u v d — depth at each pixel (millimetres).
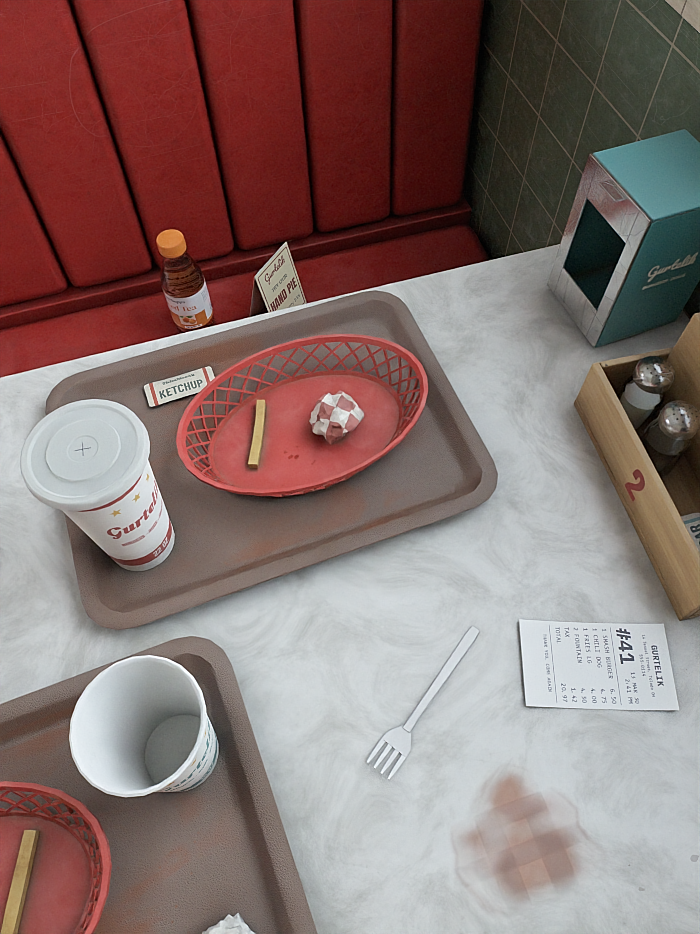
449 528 677
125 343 1172
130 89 973
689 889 525
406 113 1132
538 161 1051
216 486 644
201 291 1078
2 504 689
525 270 851
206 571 651
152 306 1213
